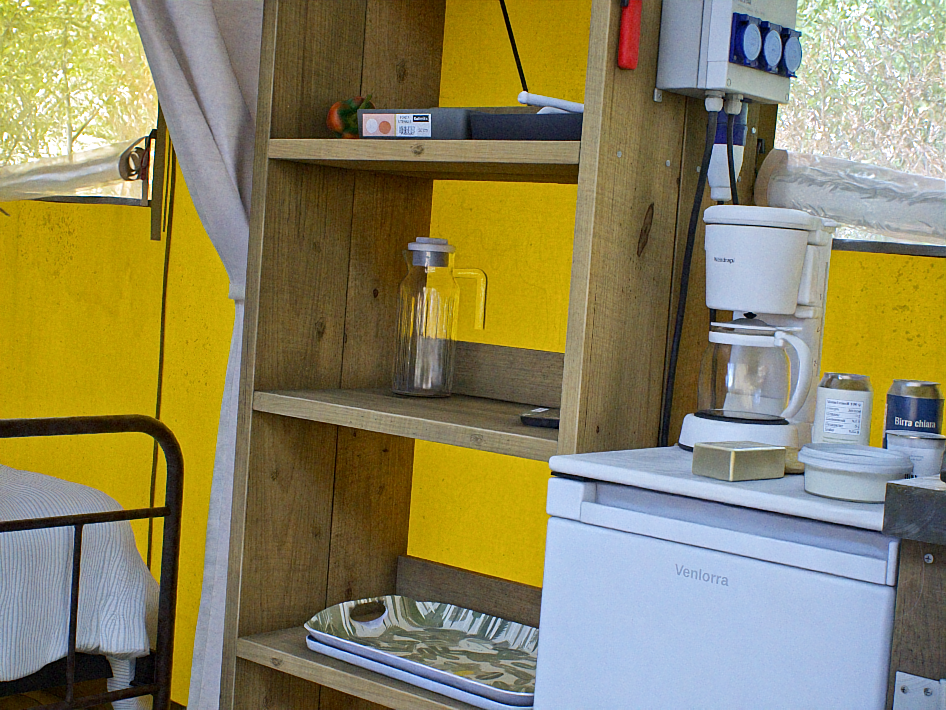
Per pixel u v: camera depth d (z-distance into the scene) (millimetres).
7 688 2688
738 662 1624
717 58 1971
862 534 1564
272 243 2389
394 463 2652
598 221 1972
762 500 1606
